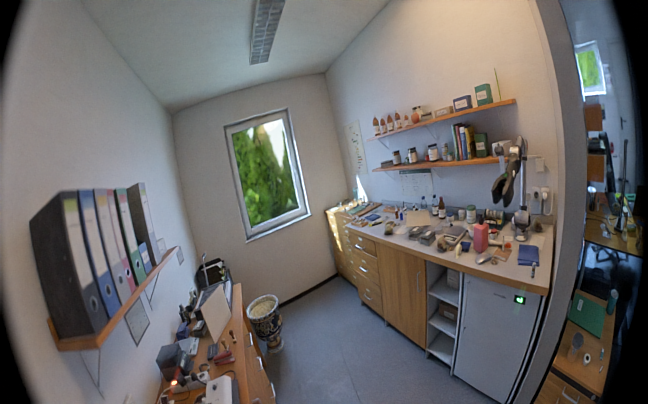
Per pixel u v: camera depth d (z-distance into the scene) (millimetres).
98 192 359
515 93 767
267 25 1332
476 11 841
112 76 715
